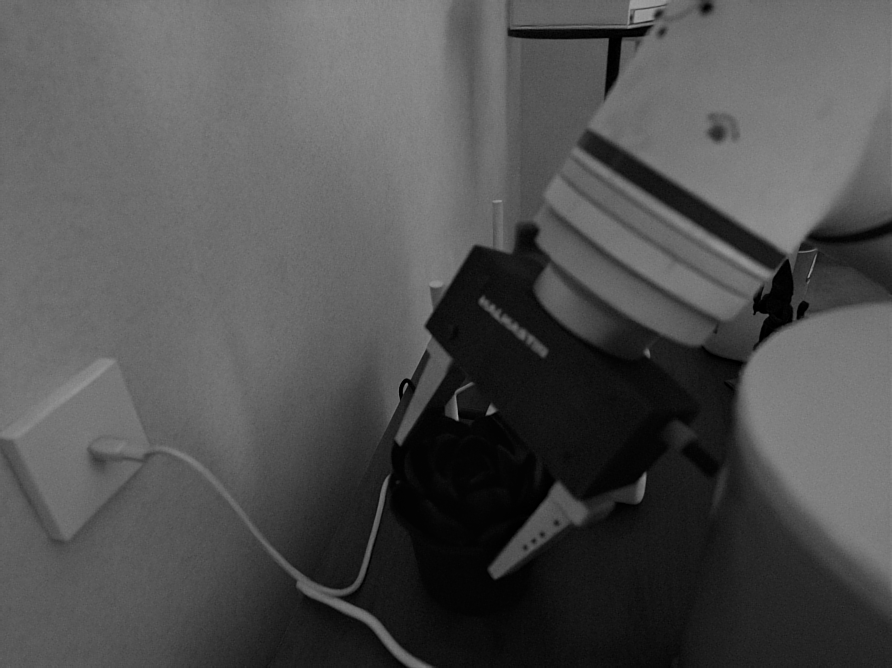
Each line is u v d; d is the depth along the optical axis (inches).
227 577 18.87
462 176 48.00
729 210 8.37
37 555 12.04
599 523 17.00
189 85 15.46
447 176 43.13
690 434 9.84
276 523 21.77
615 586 15.21
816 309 69.59
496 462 14.07
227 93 17.05
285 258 21.00
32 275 11.48
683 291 8.92
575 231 9.48
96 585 13.62
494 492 12.30
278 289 20.68
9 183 10.90
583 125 78.75
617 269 9.11
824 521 5.46
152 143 14.32
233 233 17.83
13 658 11.68
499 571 11.94
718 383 22.44
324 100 23.06
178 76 15.03
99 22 12.57
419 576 15.81
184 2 15.05
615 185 8.93
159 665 15.97
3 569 11.34
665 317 9.25
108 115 12.98
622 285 9.14
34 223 11.44
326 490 25.98
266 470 20.78
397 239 33.01
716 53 8.04
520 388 10.86
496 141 62.84
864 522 5.34
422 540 13.08
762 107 7.87
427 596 15.27
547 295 10.59
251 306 19.08
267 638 21.74
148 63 14.01
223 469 18.22
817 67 7.59
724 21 7.99
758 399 7.00
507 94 67.85
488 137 58.09
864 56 7.49
